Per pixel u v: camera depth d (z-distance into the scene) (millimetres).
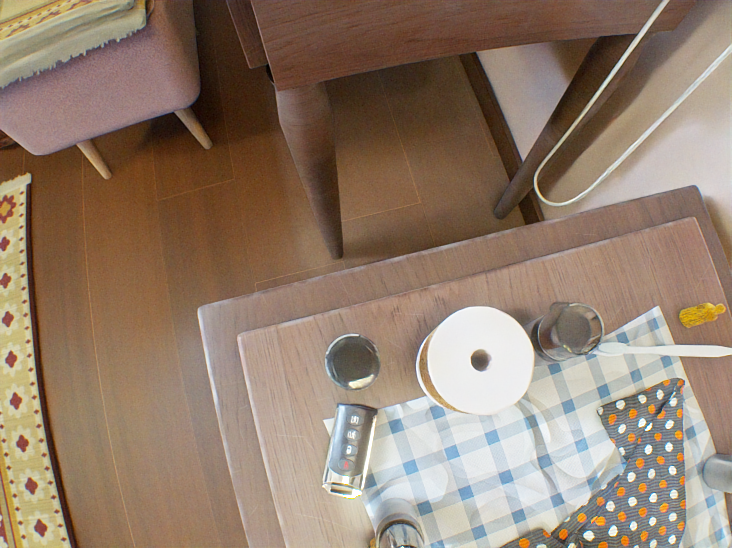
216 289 925
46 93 616
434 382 280
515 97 863
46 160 1009
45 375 881
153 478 832
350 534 324
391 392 350
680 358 352
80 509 812
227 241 950
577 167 714
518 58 801
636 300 365
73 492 820
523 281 370
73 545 784
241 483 345
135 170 995
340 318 365
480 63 973
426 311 365
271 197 972
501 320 289
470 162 988
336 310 368
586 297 366
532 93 791
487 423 343
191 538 803
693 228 381
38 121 667
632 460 322
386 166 987
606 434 338
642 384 347
